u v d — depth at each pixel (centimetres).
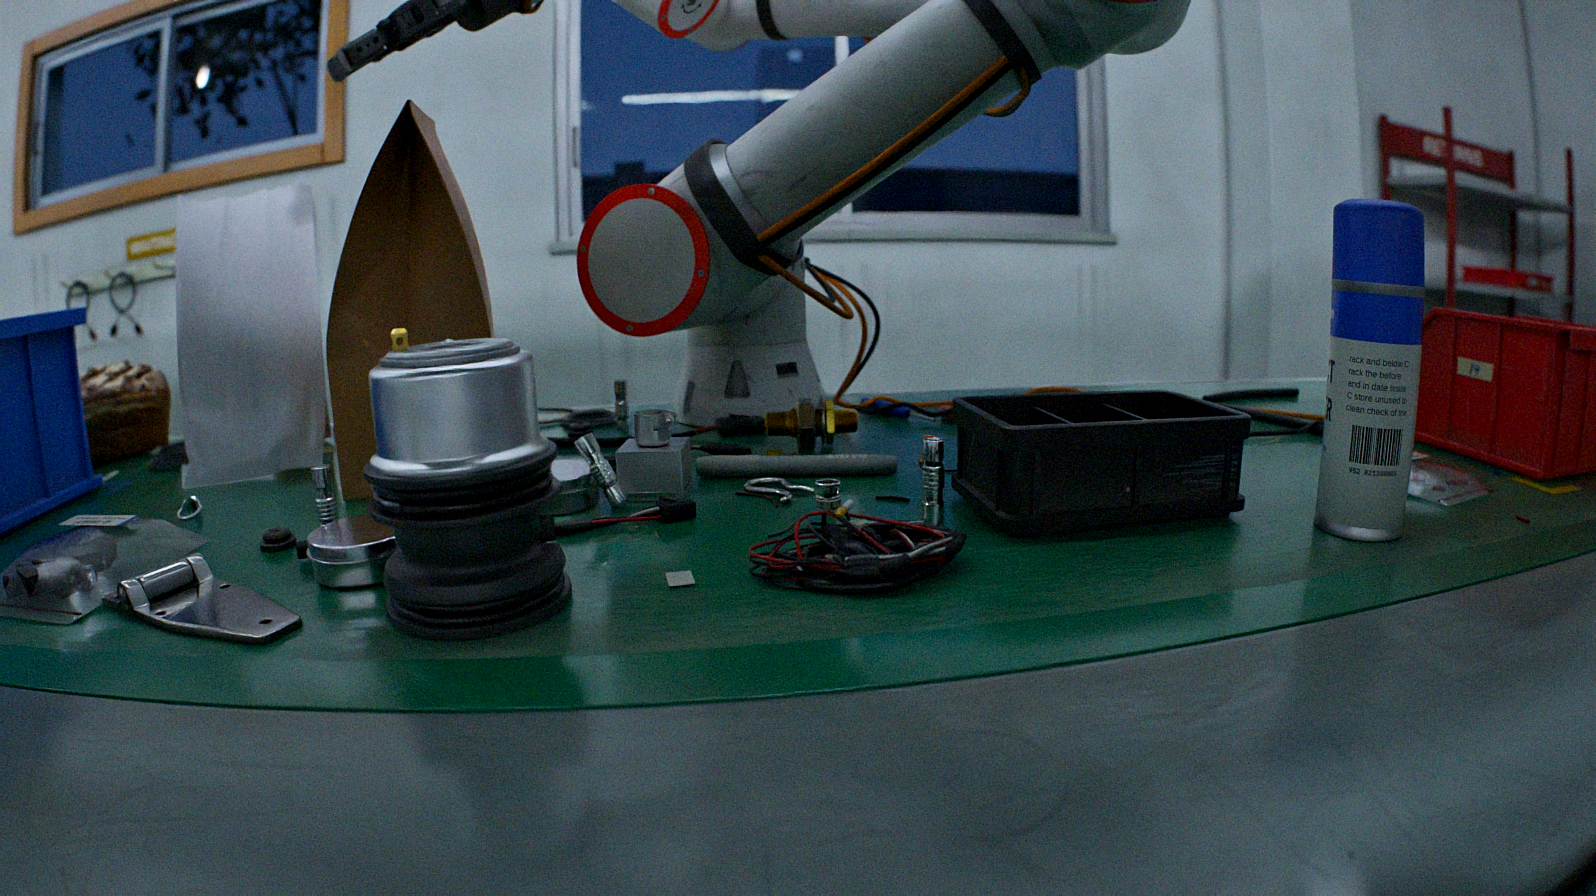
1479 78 280.2
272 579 39.5
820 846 21.1
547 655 32.3
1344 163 250.1
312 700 27.4
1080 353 278.7
